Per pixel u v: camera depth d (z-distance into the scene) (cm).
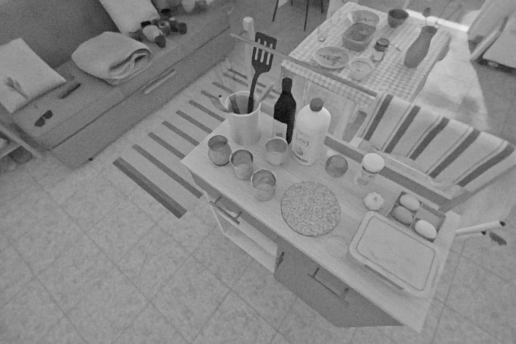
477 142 50.2
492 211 84.5
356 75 129.3
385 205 77.5
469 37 273.0
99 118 189.5
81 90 185.6
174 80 228.6
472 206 95.8
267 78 251.4
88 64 187.5
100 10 212.5
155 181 191.0
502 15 246.5
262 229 87.0
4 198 188.0
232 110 88.0
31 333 141.6
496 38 237.5
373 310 72.9
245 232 123.9
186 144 209.1
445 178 60.0
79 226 174.4
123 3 209.9
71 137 180.0
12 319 145.6
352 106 143.6
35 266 160.9
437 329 136.4
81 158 194.1
